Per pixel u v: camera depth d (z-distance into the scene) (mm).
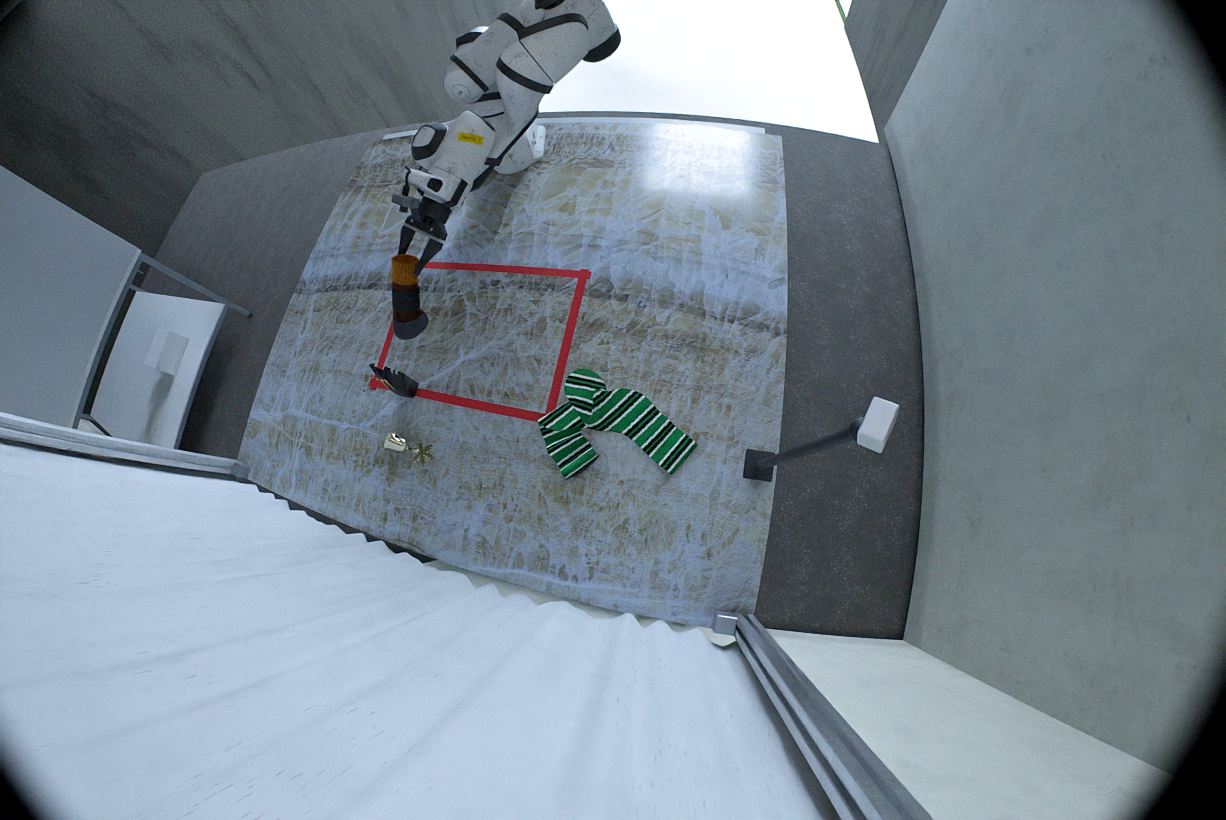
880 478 1394
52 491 340
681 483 774
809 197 1803
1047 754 358
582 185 1027
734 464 767
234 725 186
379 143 1265
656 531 755
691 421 805
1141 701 287
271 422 986
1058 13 533
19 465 319
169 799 104
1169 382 399
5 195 692
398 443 854
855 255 1676
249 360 2122
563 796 229
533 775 253
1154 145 376
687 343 853
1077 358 669
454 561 798
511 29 667
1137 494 447
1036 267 825
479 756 252
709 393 815
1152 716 252
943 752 456
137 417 1923
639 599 722
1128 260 501
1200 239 309
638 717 372
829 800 229
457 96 765
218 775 139
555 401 864
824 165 1848
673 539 745
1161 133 350
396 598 545
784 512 1431
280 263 2322
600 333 892
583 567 757
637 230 956
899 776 414
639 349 867
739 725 352
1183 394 364
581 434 808
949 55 1131
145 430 1867
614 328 890
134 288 2352
